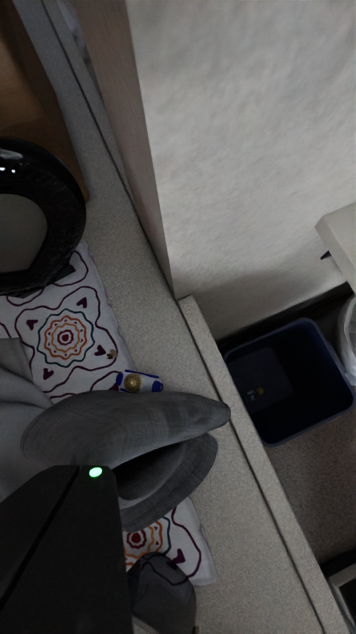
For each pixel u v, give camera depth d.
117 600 0.064
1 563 0.072
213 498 0.247
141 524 0.237
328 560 1.013
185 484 0.247
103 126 0.343
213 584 0.232
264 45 0.085
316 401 0.945
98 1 0.087
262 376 1.163
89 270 0.298
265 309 0.672
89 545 0.077
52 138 0.234
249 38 0.081
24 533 0.081
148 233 0.276
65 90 0.357
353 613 0.913
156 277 0.296
